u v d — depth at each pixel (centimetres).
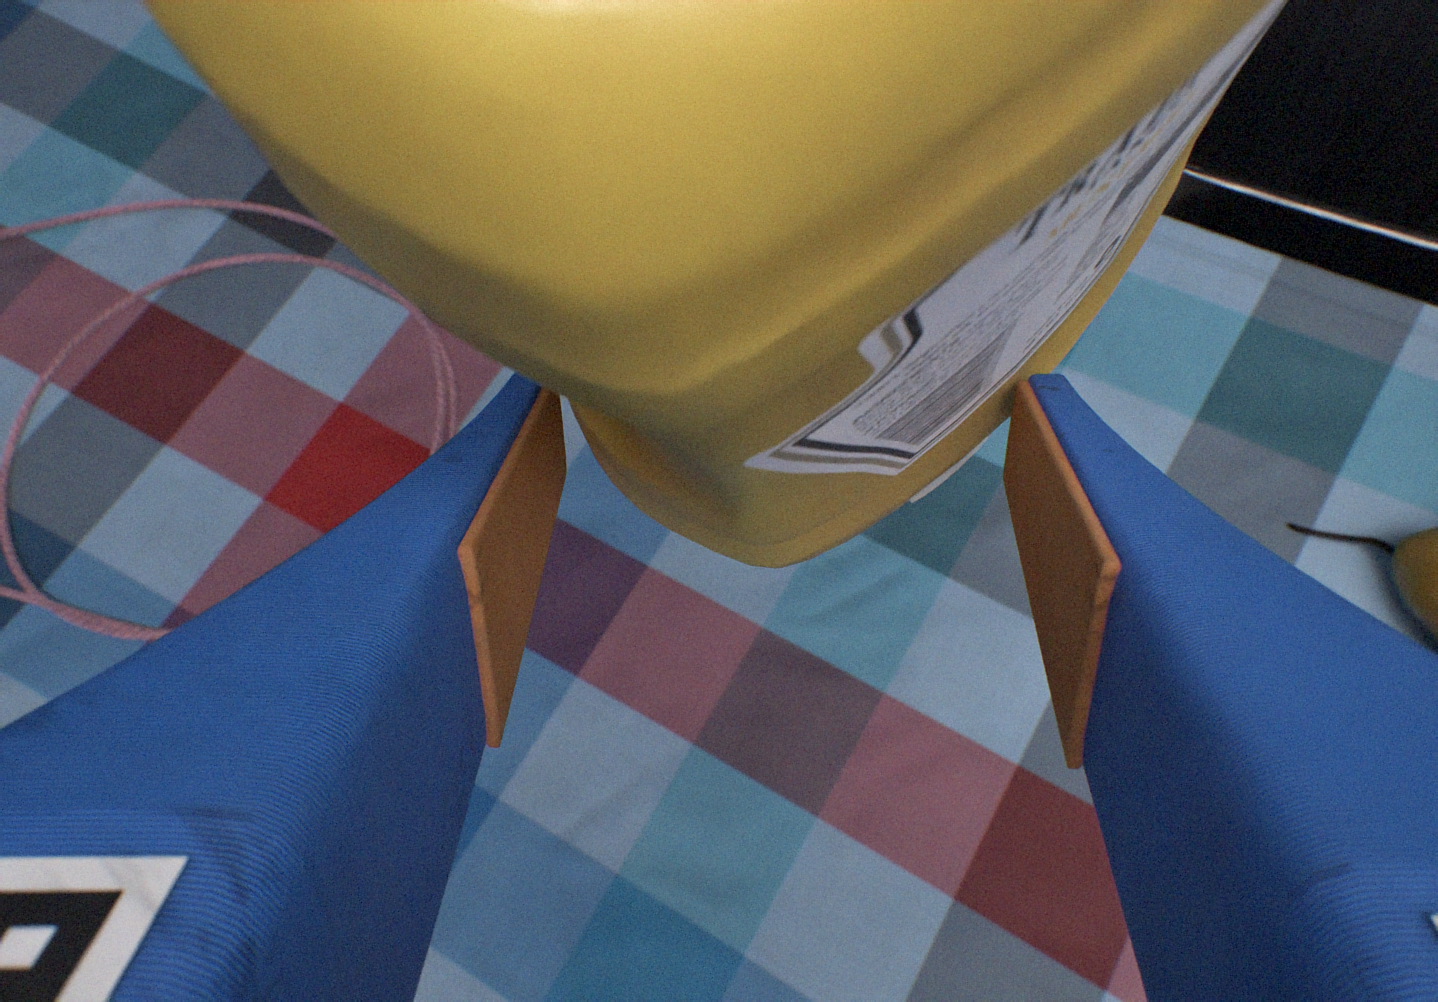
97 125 55.6
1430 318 45.7
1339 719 7.0
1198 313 46.7
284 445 48.2
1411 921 5.8
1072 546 9.9
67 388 50.1
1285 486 43.6
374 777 7.5
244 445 48.3
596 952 39.4
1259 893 6.5
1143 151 7.9
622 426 10.8
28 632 45.9
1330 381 45.0
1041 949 38.2
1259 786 6.7
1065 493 10.2
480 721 10.1
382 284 50.5
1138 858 8.5
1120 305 47.2
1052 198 6.6
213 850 6.2
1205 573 8.5
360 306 50.6
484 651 9.9
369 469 47.4
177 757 6.8
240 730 7.0
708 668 42.8
